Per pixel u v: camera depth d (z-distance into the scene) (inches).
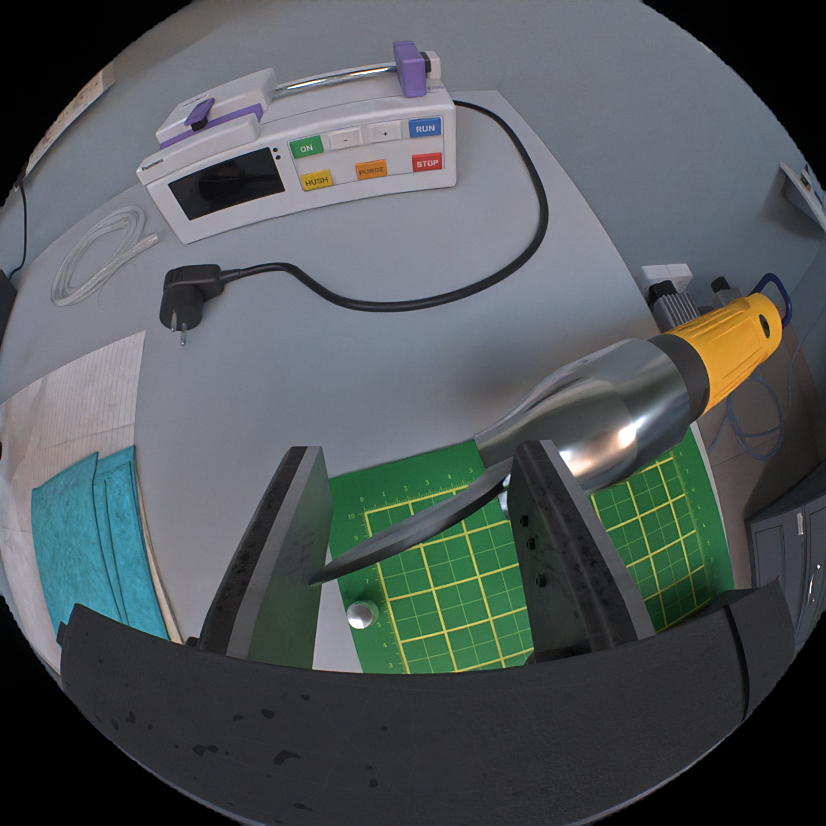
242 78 10.22
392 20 11.57
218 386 10.30
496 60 14.39
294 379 10.21
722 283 27.55
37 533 8.10
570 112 17.69
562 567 2.23
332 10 10.30
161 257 12.66
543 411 4.74
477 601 7.86
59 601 7.21
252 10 8.66
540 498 2.85
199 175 9.93
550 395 4.81
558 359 9.96
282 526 2.53
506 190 12.49
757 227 26.98
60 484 9.08
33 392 11.00
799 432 39.89
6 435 10.39
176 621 7.90
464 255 11.40
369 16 11.12
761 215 25.05
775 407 41.93
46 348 11.84
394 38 12.69
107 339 11.43
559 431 4.63
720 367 5.17
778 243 29.10
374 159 11.00
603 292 10.68
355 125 9.69
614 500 8.44
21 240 13.25
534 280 10.93
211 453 9.58
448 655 7.44
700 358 5.09
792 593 21.46
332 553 8.44
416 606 7.91
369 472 9.09
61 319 12.33
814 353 37.34
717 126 16.24
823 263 28.16
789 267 33.85
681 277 32.68
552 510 2.66
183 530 8.83
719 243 29.98
